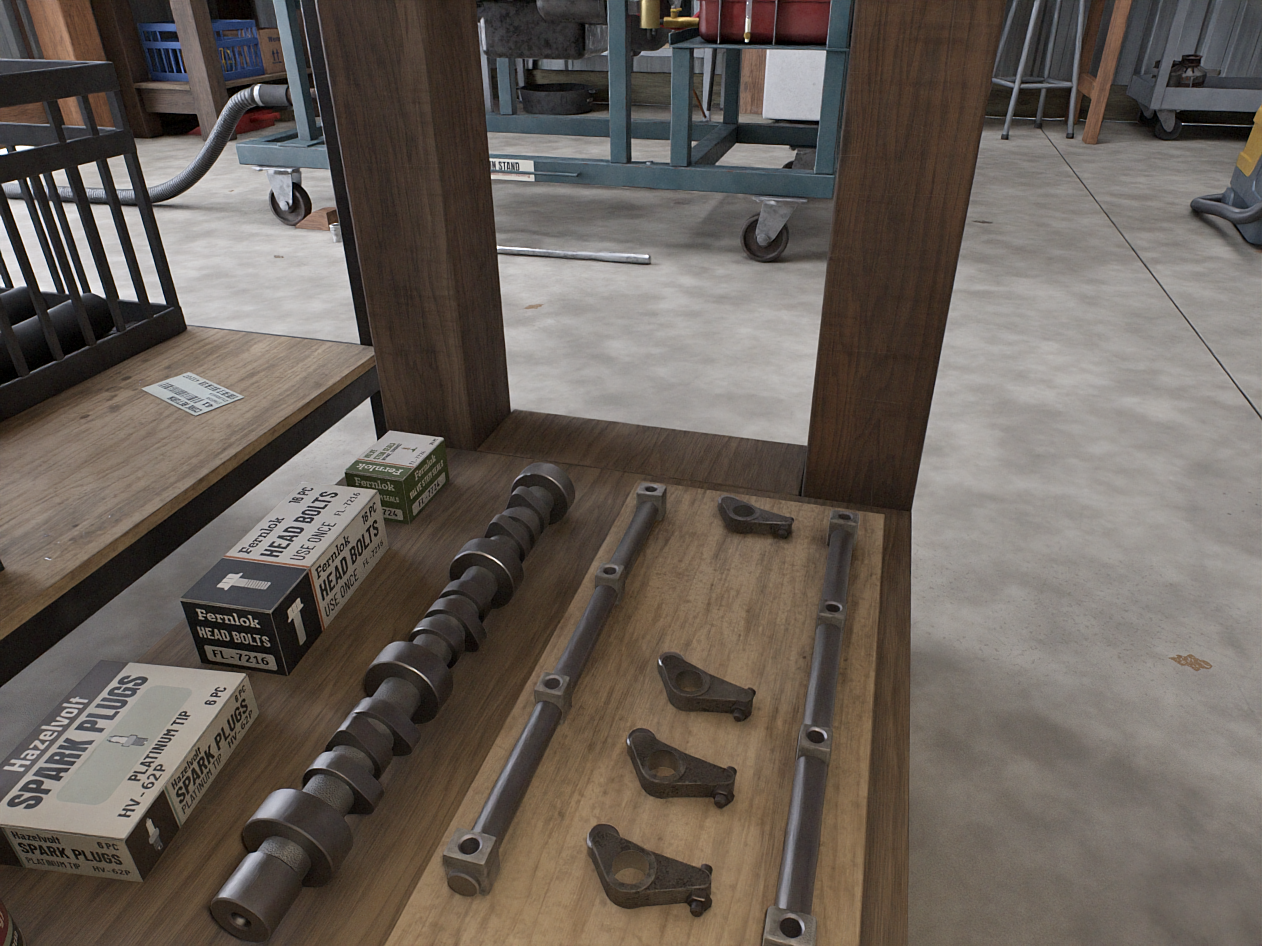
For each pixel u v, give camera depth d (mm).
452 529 676
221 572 544
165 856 428
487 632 572
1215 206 2154
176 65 3487
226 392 846
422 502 698
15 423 792
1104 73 3138
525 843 420
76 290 850
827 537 631
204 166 2327
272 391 850
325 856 394
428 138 655
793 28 1762
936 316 619
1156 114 3581
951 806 691
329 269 1925
